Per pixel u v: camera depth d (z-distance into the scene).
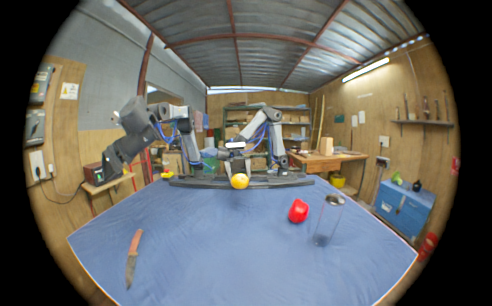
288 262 0.223
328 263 0.180
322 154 1.607
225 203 0.552
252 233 0.355
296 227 0.358
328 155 1.519
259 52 1.710
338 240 0.245
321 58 1.555
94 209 0.451
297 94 3.479
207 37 1.216
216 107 3.658
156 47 1.168
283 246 0.284
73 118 0.307
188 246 0.282
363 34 0.597
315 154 1.652
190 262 0.224
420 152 0.368
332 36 0.913
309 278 0.156
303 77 2.498
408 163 0.563
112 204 0.649
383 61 0.662
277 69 2.274
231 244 0.308
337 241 0.243
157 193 0.598
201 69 2.340
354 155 1.398
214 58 1.922
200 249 0.278
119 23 0.393
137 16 0.495
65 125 0.235
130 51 0.756
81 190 0.363
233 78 2.957
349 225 0.288
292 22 0.904
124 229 0.266
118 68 0.687
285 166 0.711
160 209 0.454
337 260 0.177
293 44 1.385
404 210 0.356
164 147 3.369
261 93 3.539
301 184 0.683
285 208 0.485
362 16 0.340
